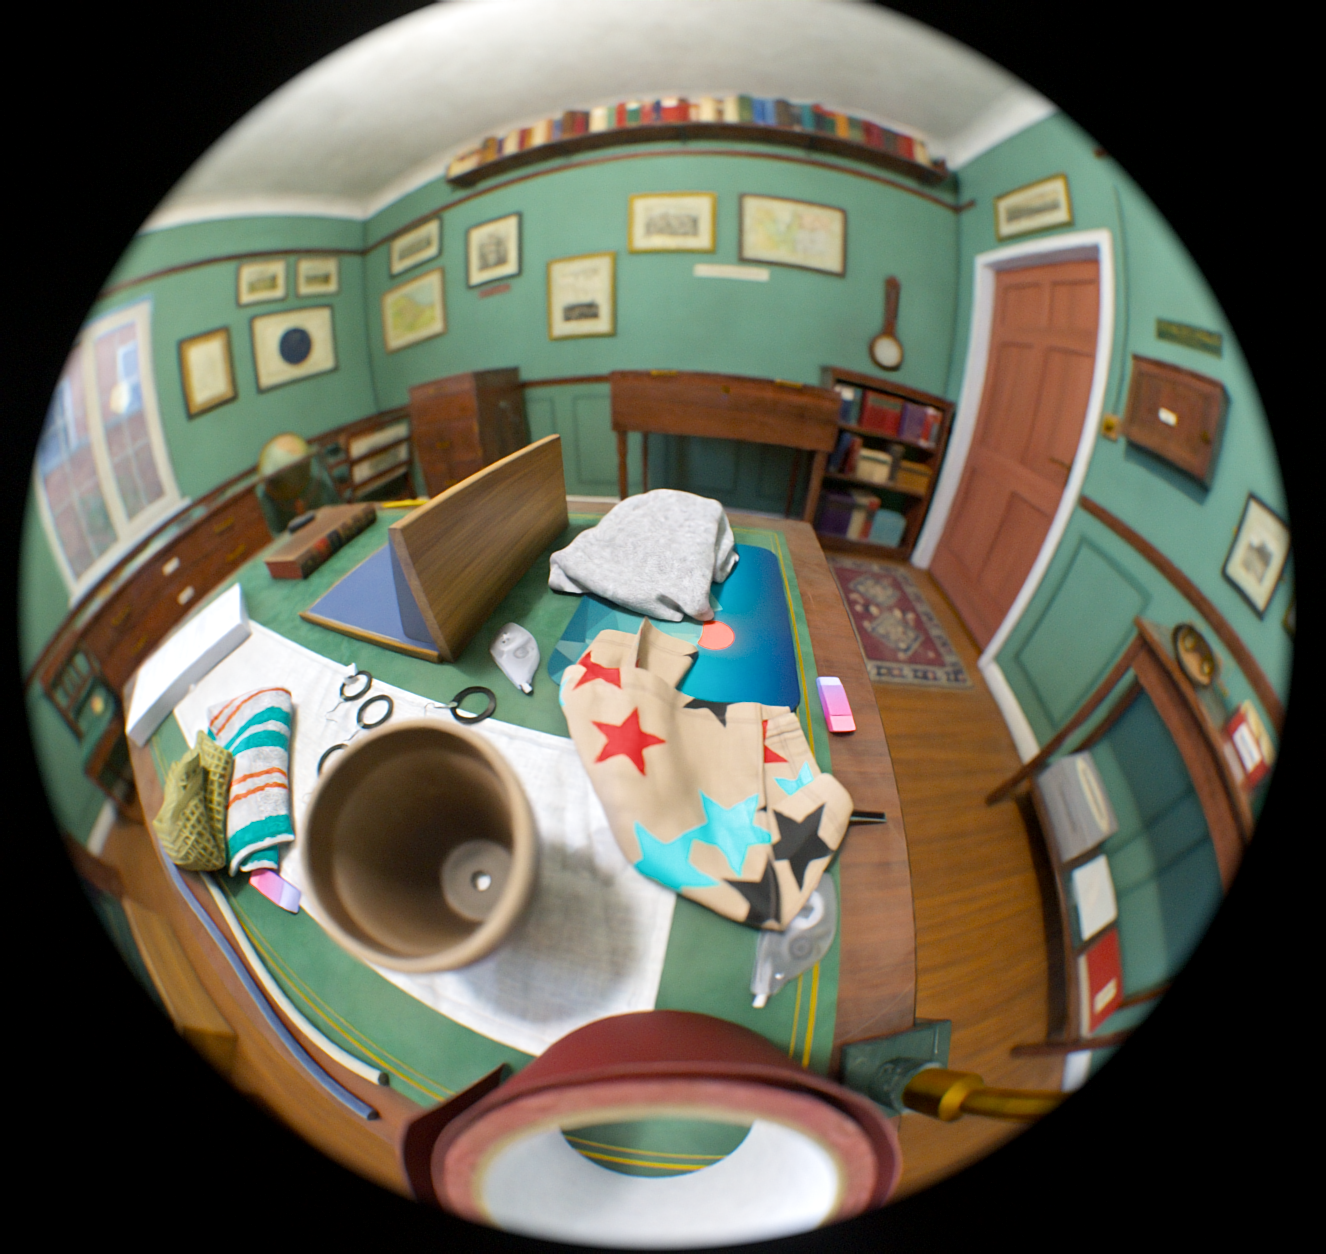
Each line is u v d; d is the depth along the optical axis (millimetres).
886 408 1511
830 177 851
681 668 285
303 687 250
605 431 2170
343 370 1705
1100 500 546
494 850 167
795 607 372
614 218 1270
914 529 1872
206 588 716
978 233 649
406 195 995
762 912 127
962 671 1243
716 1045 58
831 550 2103
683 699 255
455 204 1132
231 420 931
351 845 102
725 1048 55
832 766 224
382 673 280
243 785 126
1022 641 995
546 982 112
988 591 1343
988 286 826
